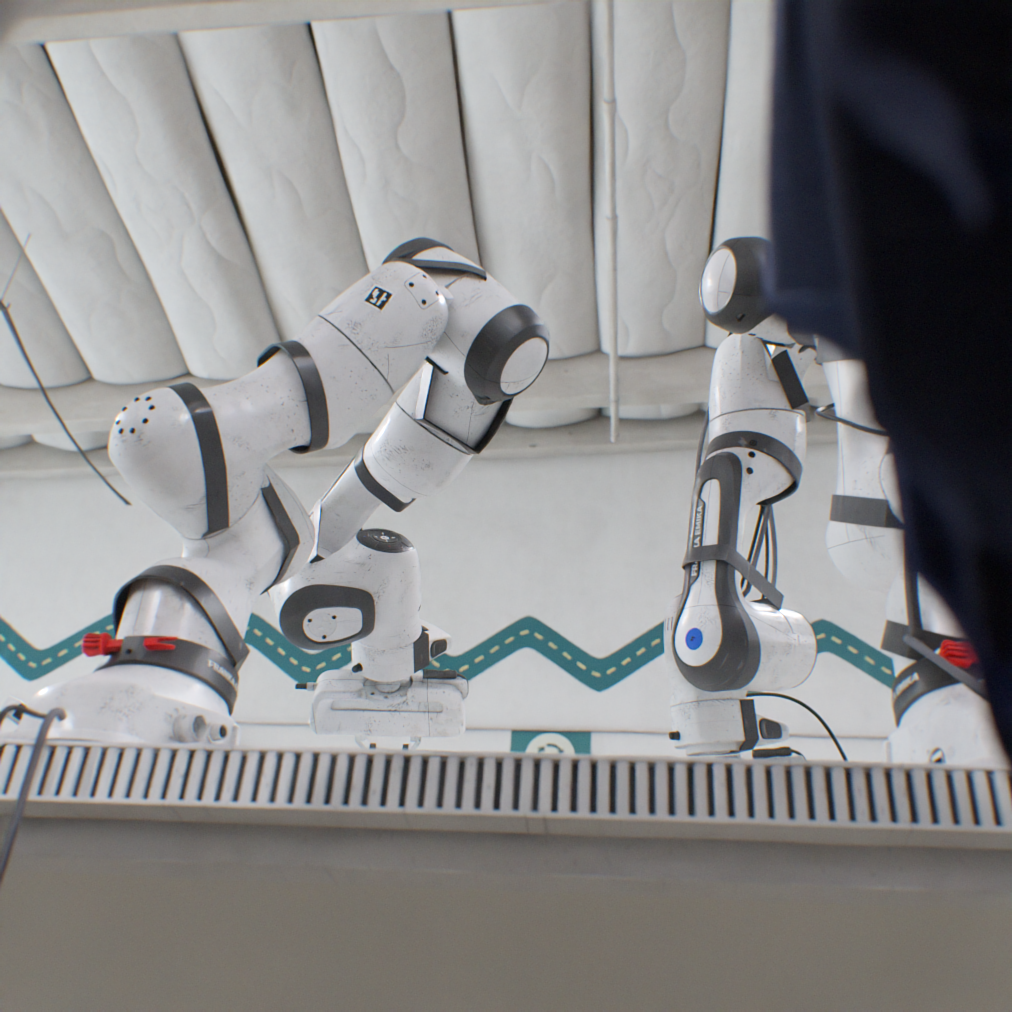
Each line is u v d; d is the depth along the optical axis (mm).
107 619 6693
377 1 4575
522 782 758
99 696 887
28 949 1174
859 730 5884
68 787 785
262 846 791
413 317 1142
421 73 5146
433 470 1325
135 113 5294
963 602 246
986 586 187
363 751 780
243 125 5372
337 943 1076
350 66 5094
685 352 6581
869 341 210
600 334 6513
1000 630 240
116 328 6447
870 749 5822
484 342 1189
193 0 4617
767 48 4995
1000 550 194
